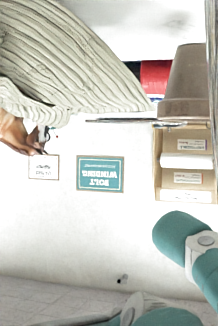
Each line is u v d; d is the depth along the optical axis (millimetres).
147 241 4919
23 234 5451
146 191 4892
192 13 432
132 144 4916
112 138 4990
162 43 593
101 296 4921
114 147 4988
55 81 402
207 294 161
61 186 5235
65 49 380
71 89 406
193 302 4723
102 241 5100
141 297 115
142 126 4866
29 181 5377
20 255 5485
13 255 5520
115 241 5046
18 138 677
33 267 5432
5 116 669
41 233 5363
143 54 684
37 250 5397
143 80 844
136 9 426
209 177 4634
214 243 176
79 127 5117
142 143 4877
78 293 5002
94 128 5055
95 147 5064
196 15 439
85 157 5099
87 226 5153
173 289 4846
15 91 395
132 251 4984
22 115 561
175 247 184
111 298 4862
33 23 368
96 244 5127
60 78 398
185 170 4717
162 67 839
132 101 433
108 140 5007
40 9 362
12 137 677
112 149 4997
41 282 5347
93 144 5070
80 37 376
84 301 4756
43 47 381
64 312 4433
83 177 5121
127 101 431
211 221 4666
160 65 840
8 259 5550
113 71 392
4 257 5569
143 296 114
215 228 4655
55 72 396
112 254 5068
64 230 5256
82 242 5186
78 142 5131
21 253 5478
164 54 678
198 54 574
